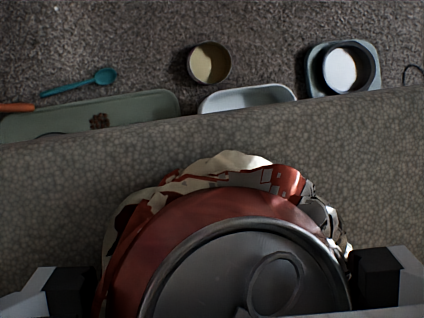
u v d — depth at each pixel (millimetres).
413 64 1201
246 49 1103
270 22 1111
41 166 142
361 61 1157
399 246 132
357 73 1157
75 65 1021
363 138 166
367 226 169
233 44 1095
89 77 1029
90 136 147
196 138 152
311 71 1117
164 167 151
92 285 132
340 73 1147
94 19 1022
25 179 142
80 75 1025
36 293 118
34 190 142
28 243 143
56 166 143
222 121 155
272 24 1112
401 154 170
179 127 152
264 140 157
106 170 147
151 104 1061
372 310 86
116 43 1037
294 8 1121
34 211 143
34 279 126
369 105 165
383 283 120
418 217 173
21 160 141
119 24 1035
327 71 1139
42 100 1011
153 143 149
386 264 122
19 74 996
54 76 1013
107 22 1029
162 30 1057
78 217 146
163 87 1067
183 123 153
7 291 143
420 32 1203
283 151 159
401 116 168
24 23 989
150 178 150
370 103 166
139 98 1054
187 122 153
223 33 1088
